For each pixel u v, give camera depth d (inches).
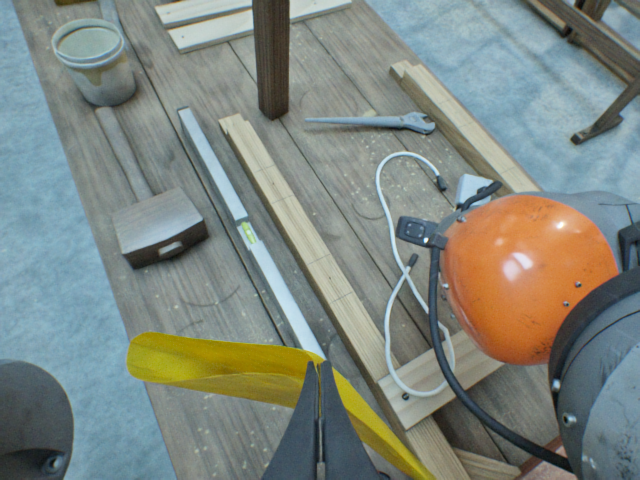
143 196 27.04
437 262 13.64
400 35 88.97
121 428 47.41
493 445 23.05
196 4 39.09
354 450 5.02
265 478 4.61
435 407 21.49
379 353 23.20
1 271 55.09
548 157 75.25
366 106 35.36
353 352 23.80
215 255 27.13
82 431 46.89
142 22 37.95
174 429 21.92
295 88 35.61
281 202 27.57
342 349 24.88
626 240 11.27
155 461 46.14
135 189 27.28
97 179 29.14
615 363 6.51
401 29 90.06
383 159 32.60
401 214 30.17
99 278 55.91
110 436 46.91
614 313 7.07
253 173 28.53
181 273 26.28
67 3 38.13
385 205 30.11
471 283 11.49
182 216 25.73
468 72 85.02
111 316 53.56
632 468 5.81
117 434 47.08
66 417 21.16
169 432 21.83
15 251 56.65
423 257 28.57
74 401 48.31
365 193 30.79
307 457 4.92
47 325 52.24
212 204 29.74
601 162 75.92
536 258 10.65
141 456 46.25
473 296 11.49
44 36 35.79
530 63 88.52
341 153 32.49
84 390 48.98
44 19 36.87
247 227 26.38
